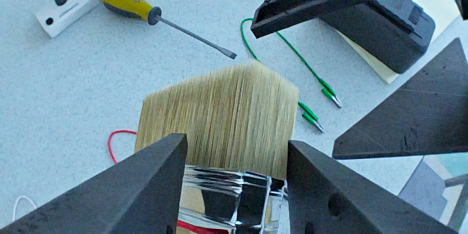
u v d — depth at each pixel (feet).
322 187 0.242
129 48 1.079
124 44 1.086
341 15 1.033
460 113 0.323
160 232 0.247
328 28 1.142
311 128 0.978
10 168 0.891
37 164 0.902
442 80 0.374
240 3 1.174
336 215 0.202
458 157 3.535
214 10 1.156
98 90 1.011
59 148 0.927
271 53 1.084
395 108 0.407
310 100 1.017
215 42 1.095
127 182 0.196
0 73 1.034
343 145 0.433
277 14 0.295
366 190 0.204
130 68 1.046
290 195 0.359
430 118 0.354
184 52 1.075
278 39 1.110
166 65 1.053
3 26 1.130
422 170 2.729
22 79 1.024
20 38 1.101
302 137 0.966
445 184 2.666
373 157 0.394
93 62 1.054
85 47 1.080
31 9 1.165
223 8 1.161
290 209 0.351
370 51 1.065
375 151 0.386
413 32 0.914
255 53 1.082
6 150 0.915
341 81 1.050
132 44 1.086
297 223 0.312
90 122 0.965
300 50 1.094
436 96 0.367
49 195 0.866
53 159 0.912
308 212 0.275
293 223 0.329
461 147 0.297
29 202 0.853
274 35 1.116
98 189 0.178
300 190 0.313
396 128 0.385
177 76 1.037
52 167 0.901
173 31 1.111
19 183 0.874
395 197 0.189
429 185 2.340
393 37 0.929
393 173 0.925
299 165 0.327
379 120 0.415
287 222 0.864
